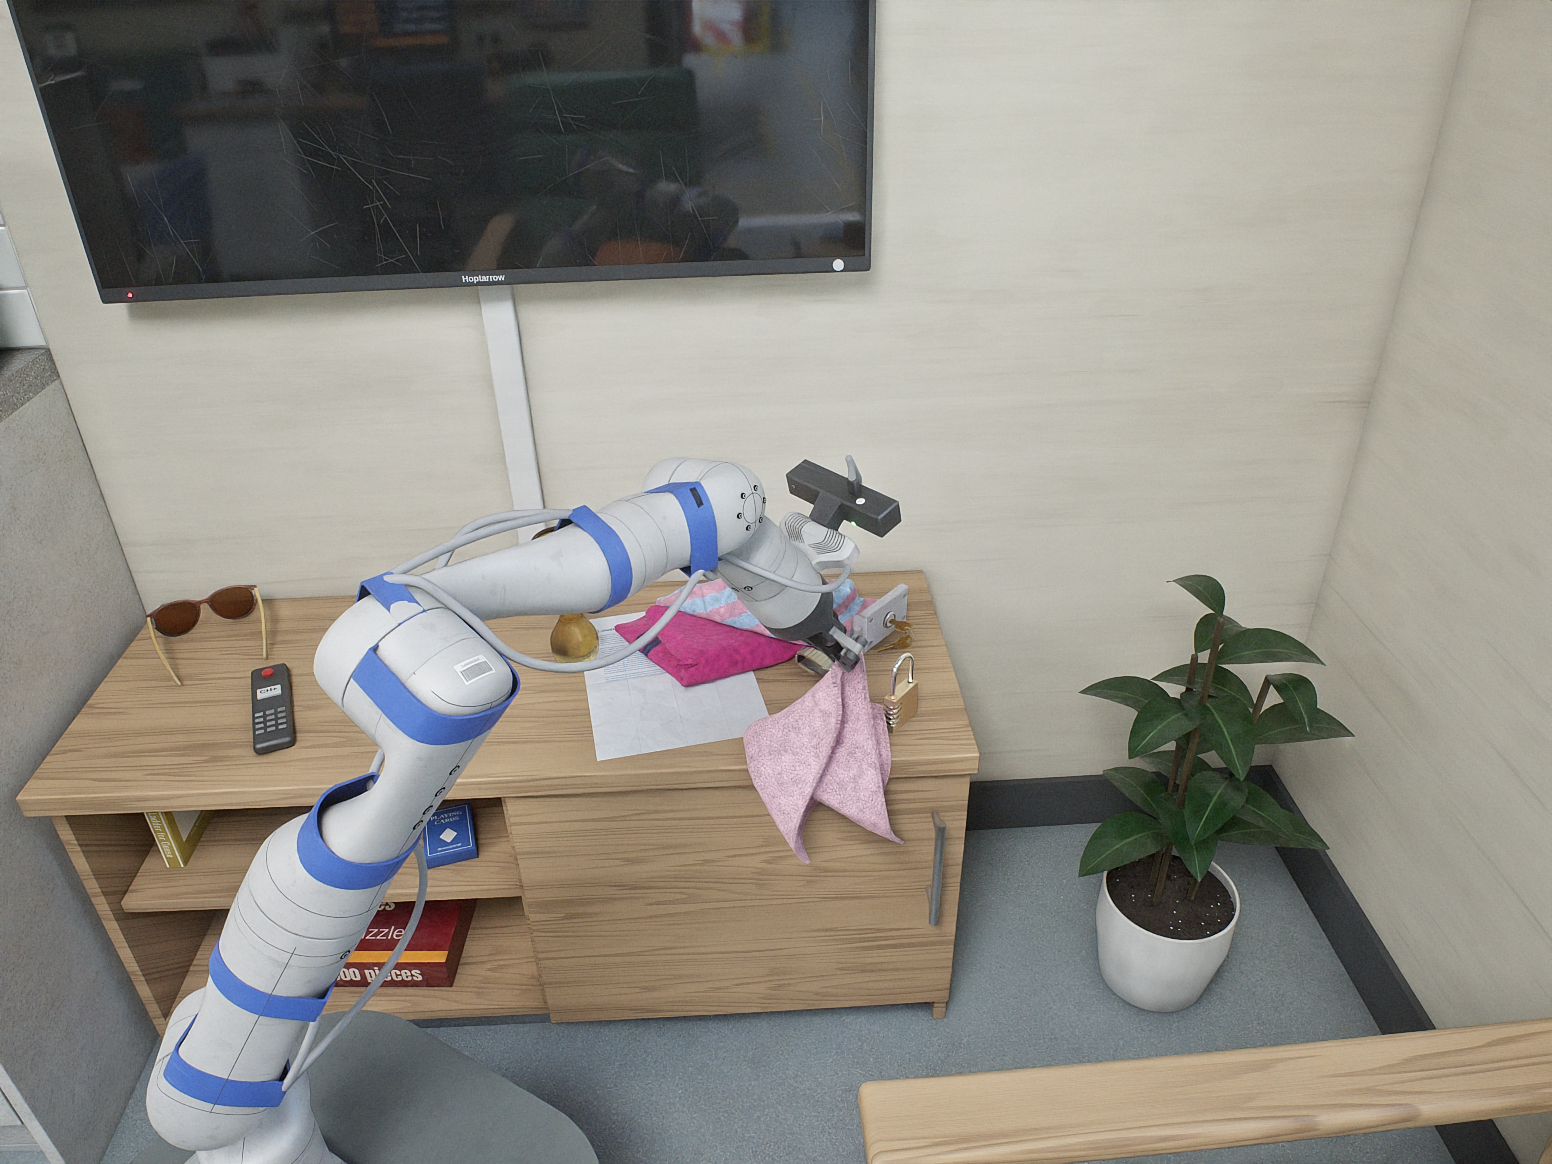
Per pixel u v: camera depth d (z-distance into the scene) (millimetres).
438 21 1165
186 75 1177
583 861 1352
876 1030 1564
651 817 1320
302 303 1381
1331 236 1403
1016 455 1543
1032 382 1487
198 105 1194
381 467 1503
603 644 1483
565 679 1419
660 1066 1522
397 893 1421
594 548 805
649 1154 1413
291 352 1412
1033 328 1448
